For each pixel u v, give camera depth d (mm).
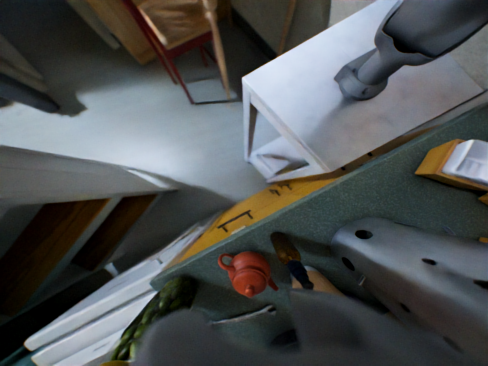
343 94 253
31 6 1137
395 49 176
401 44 175
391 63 191
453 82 249
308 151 268
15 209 519
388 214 238
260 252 245
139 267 482
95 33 1132
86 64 1141
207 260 248
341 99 254
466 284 102
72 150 1167
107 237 918
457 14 133
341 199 239
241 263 205
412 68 249
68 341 313
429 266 124
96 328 311
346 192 239
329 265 243
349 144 256
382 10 248
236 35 1106
